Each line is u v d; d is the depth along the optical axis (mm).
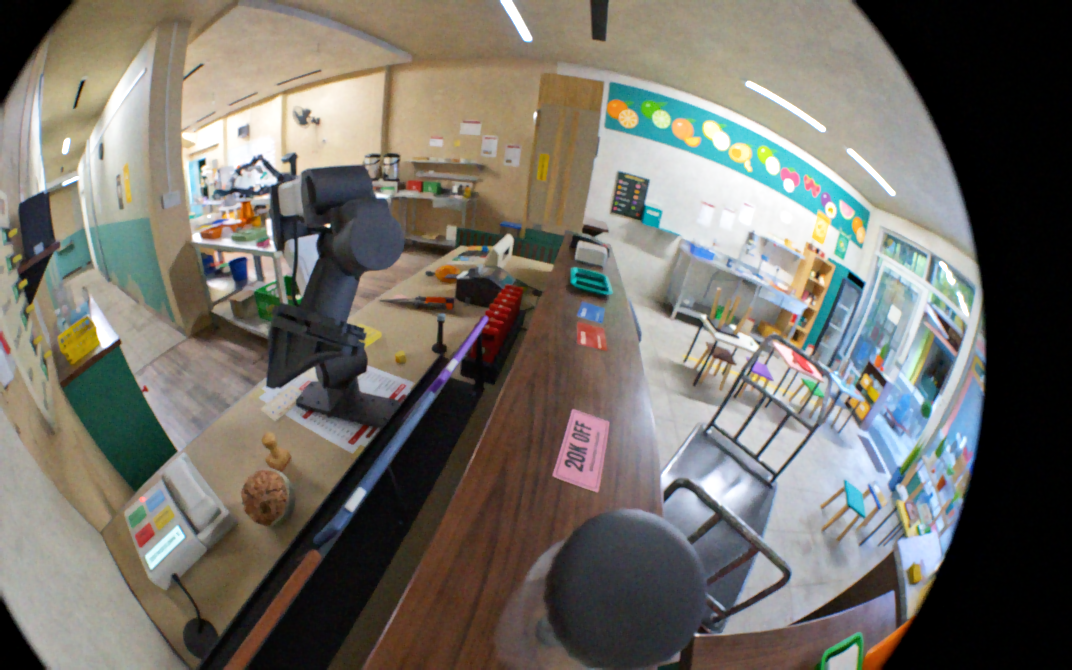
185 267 2022
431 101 3568
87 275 3812
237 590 263
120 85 1036
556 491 279
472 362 655
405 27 2126
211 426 476
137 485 784
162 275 1936
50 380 327
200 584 248
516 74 3035
